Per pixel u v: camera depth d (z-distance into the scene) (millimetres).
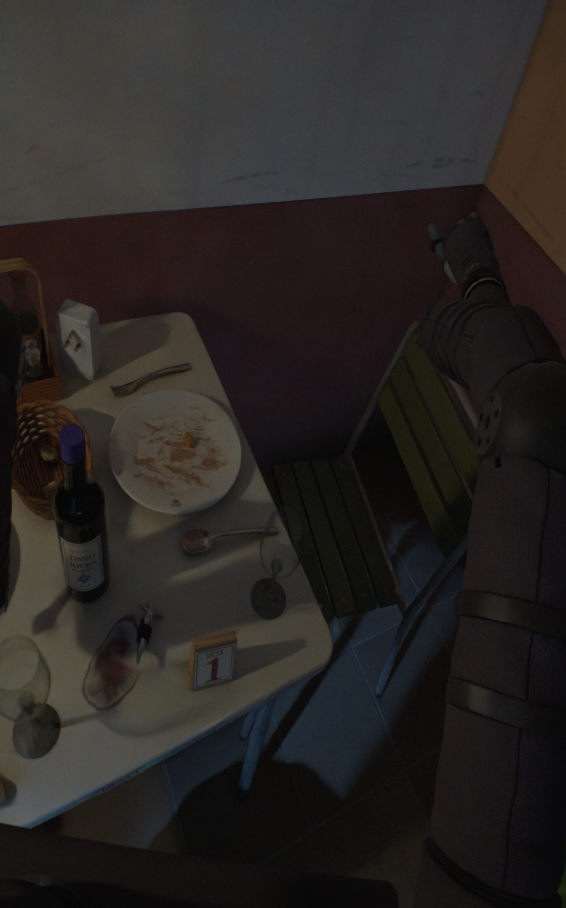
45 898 445
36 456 1075
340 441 2257
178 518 1076
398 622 1939
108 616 946
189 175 1270
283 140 1327
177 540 1050
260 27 1145
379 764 1671
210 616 984
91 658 904
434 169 1606
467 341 557
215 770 1566
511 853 347
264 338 1693
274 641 984
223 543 1067
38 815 773
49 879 496
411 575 2056
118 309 1395
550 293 1595
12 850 530
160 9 1037
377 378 2107
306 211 1482
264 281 1558
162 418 1187
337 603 1398
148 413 1176
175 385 1260
